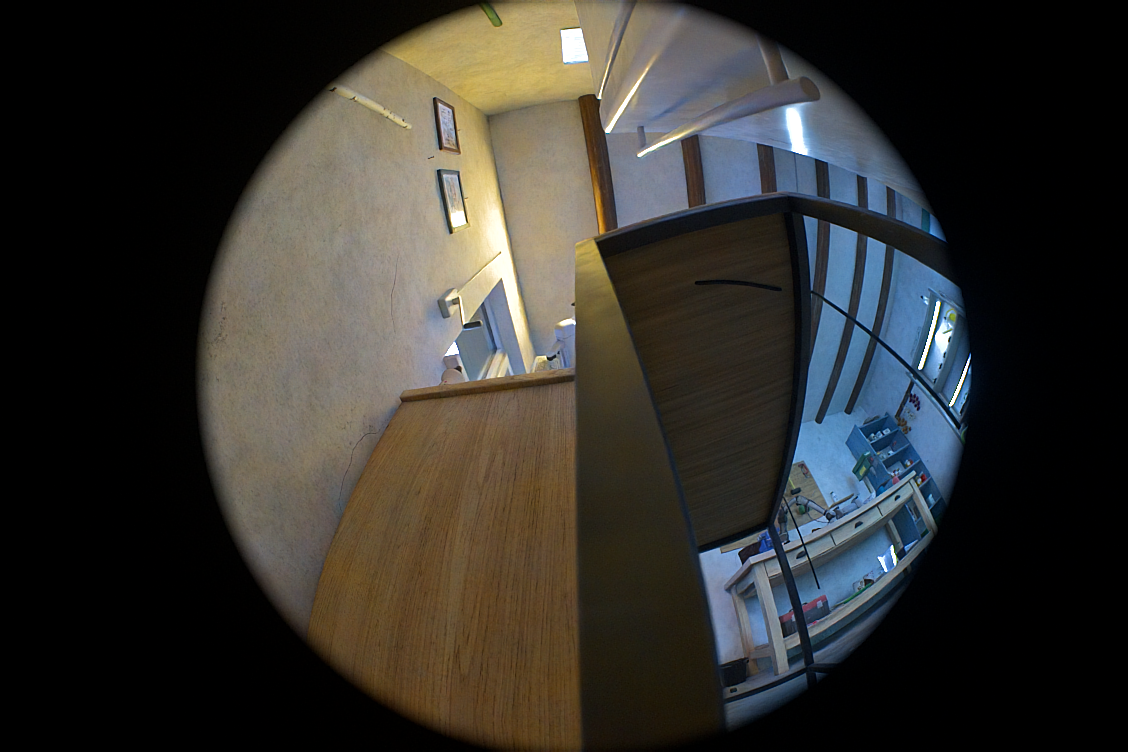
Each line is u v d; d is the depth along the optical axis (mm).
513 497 387
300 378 329
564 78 950
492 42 477
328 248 385
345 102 273
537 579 284
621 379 120
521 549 319
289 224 266
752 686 695
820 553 1258
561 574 288
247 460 189
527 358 2058
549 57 689
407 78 461
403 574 281
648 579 56
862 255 1715
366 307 524
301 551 237
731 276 437
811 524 1935
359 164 416
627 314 475
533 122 1404
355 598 233
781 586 1578
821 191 1486
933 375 1434
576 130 1452
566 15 372
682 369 536
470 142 1107
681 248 414
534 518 356
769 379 555
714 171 1582
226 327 165
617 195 1719
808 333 461
